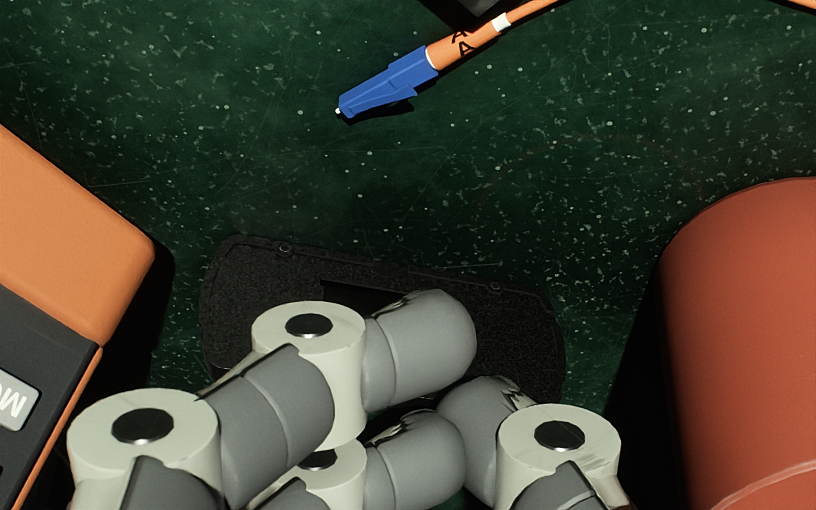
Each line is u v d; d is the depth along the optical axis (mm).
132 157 242
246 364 175
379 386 187
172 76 222
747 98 235
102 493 139
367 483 200
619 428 355
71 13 207
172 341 303
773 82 231
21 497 225
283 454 167
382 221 264
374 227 266
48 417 225
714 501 222
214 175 248
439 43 215
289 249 269
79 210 223
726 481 220
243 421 160
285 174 249
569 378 328
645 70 227
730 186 259
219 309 250
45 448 228
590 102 235
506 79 228
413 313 192
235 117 233
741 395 227
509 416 212
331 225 265
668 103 236
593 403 341
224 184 251
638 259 281
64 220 220
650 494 397
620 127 241
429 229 268
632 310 300
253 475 161
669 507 408
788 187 254
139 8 207
